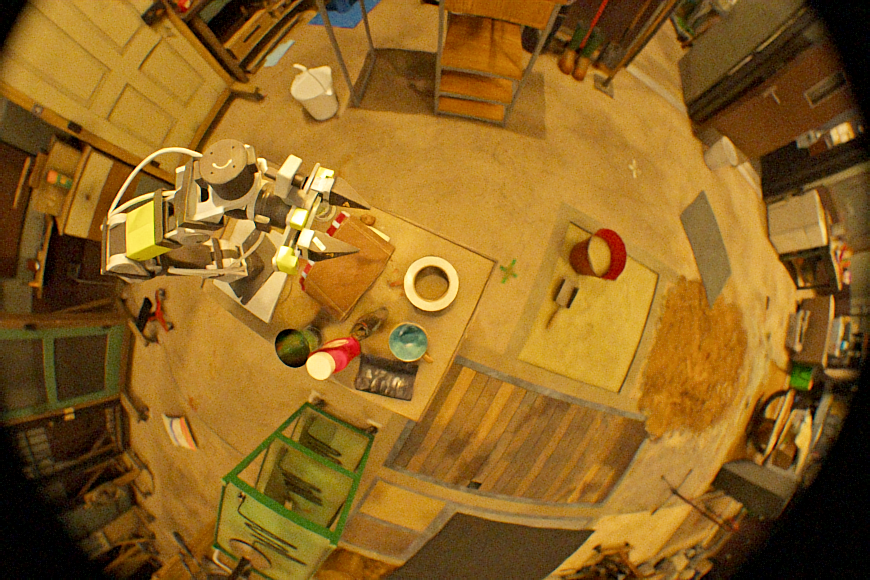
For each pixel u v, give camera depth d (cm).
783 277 130.2
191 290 144.8
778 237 122.0
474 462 124.8
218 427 127.9
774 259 135.4
